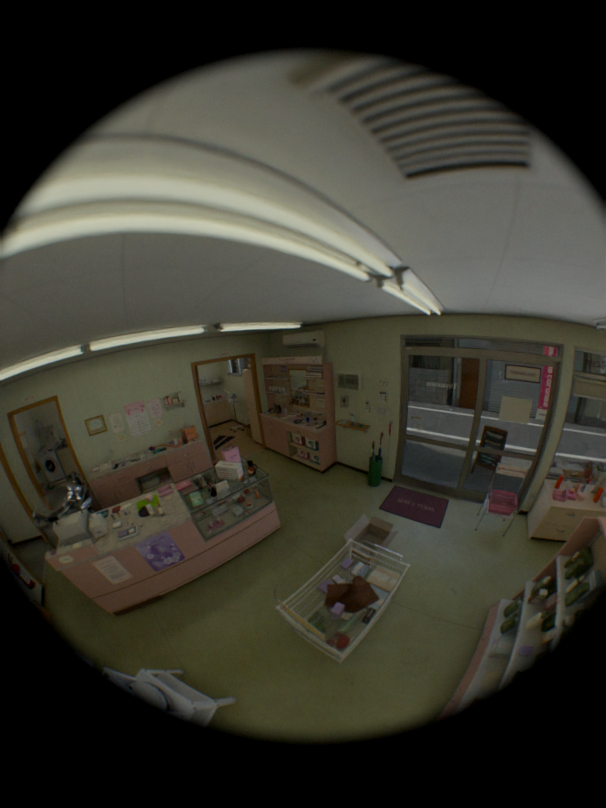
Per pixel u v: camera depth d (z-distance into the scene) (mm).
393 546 1826
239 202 229
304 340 3258
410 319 2281
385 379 2724
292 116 93
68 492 1096
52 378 1308
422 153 135
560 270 300
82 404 1737
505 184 126
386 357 2637
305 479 3318
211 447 3482
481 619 640
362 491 2883
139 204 156
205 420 3541
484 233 329
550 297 596
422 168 177
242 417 5876
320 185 263
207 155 132
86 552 603
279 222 314
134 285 522
